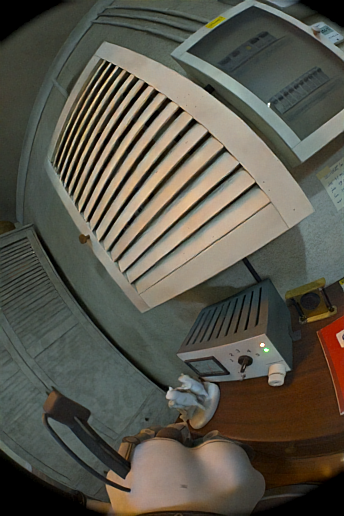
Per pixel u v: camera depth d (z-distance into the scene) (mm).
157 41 292
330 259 365
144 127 398
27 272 909
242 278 515
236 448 51
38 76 419
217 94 335
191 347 376
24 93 449
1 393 360
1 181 831
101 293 947
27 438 273
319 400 151
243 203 242
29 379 550
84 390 749
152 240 334
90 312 1166
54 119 628
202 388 327
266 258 458
